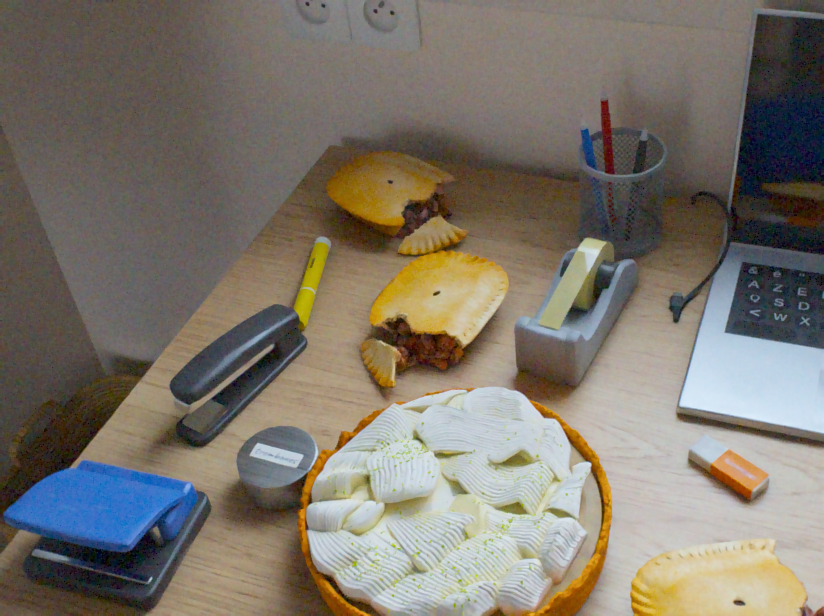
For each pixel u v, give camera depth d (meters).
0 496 1.589
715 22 1.011
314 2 1.173
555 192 1.154
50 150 1.508
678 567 0.764
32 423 1.624
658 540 0.822
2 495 1.593
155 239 1.549
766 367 0.926
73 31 1.341
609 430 0.906
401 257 1.099
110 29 1.315
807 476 0.852
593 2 1.045
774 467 0.861
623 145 1.069
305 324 1.027
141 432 0.956
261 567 0.839
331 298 1.063
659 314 1.002
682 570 0.760
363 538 0.796
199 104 1.341
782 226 1.020
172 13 1.261
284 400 0.968
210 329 1.047
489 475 0.828
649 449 0.887
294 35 1.203
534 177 1.177
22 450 1.684
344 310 1.048
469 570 0.759
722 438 0.888
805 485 0.846
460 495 0.819
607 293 0.968
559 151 1.180
